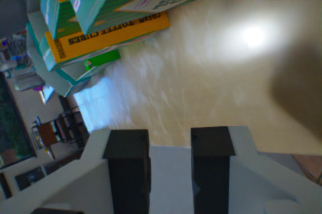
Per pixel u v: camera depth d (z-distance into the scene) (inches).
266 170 3.10
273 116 8.37
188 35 10.50
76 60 11.29
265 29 7.58
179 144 14.11
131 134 3.83
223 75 9.62
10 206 2.80
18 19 75.16
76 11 6.04
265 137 8.94
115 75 18.48
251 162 3.24
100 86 22.14
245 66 8.64
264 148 9.14
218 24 9.00
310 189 2.81
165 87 13.34
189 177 64.03
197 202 3.60
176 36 11.17
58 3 7.07
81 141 302.24
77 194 3.15
